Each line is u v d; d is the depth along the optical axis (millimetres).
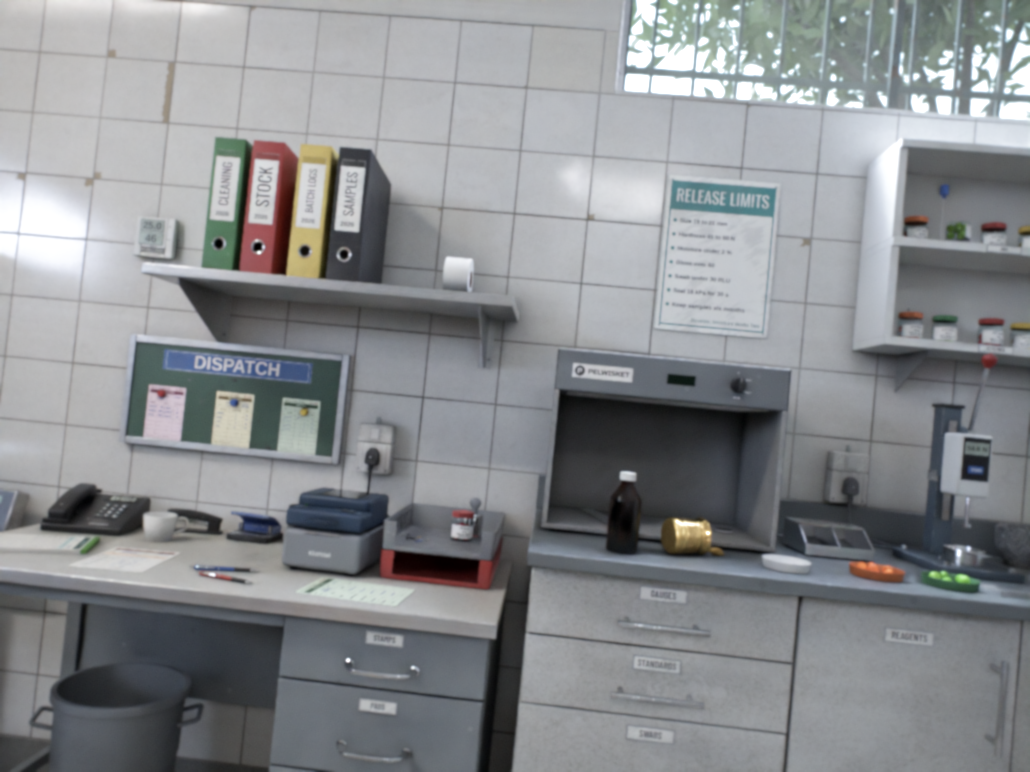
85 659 2072
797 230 2050
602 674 1437
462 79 2114
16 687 2134
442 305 1892
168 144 2157
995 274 2008
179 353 2119
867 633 1412
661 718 1437
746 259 2050
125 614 2070
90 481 2140
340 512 1707
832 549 1672
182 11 2166
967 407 2012
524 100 2103
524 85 2104
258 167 1829
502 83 2108
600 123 2089
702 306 2053
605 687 1436
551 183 2092
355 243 1810
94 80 2175
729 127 2069
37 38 2188
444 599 1588
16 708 2133
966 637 1402
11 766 2128
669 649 1440
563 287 2081
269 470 2112
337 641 1492
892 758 1403
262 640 2046
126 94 2168
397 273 2108
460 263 1872
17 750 2129
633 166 2080
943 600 1363
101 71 2174
